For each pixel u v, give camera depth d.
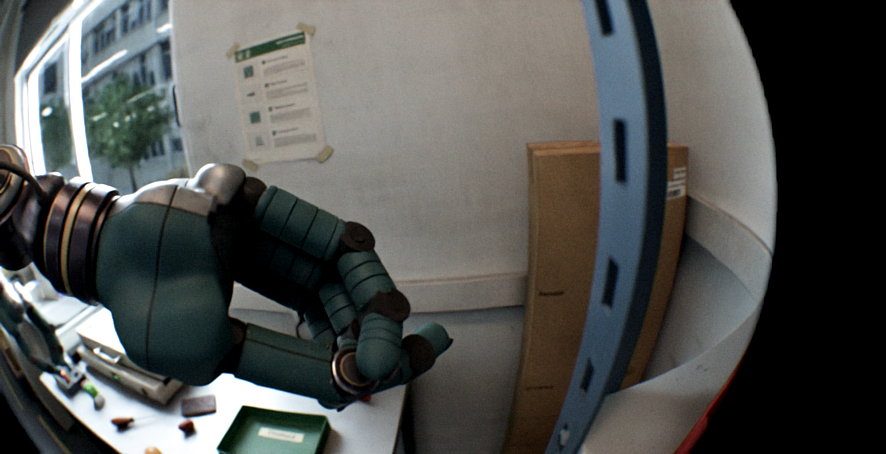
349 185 0.780
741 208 0.263
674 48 0.414
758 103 0.156
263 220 0.226
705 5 0.236
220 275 0.195
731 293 0.270
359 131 0.743
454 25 0.641
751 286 0.187
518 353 0.802
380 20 0.670
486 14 0.619
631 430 0.094
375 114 0.727
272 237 0.251
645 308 0.113
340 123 0.748
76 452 0.835
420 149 0.726
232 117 0.799
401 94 0.704
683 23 0.346
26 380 1.229
